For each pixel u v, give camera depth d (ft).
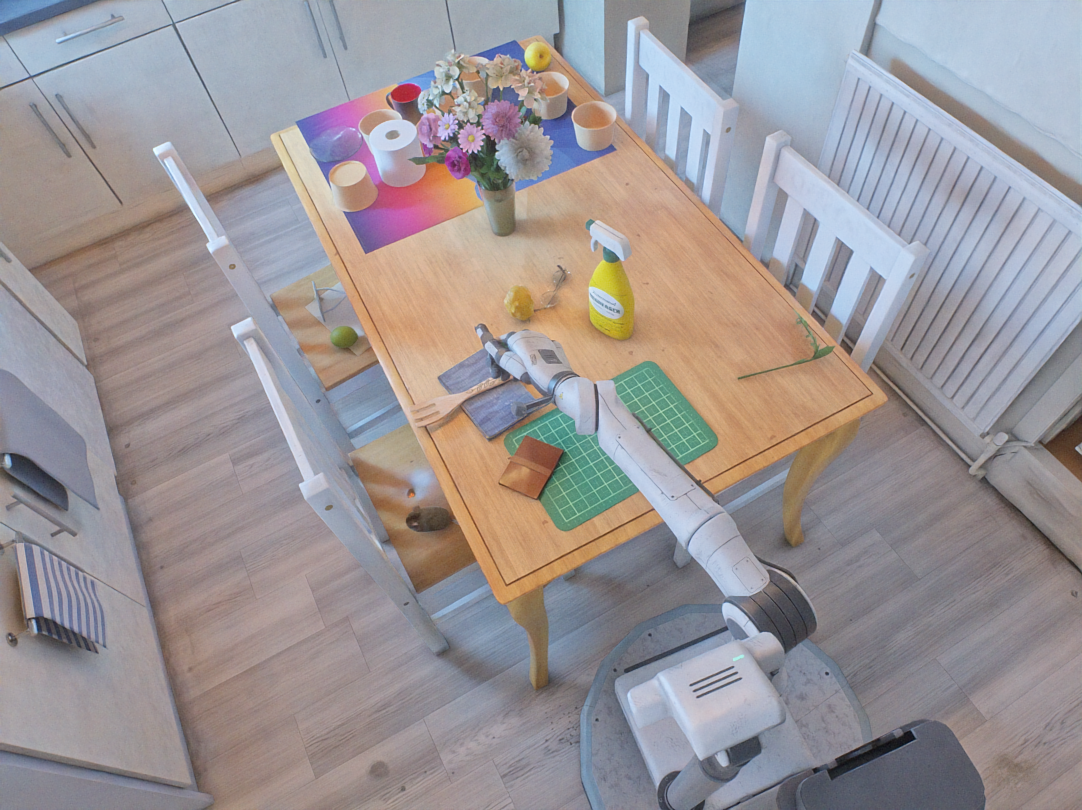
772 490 7.092
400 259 5.729
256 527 7.332
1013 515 6.755
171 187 9.754
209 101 8.947
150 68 8.344
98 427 7.503
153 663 6.040
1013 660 6.088
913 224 5.997
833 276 7.231
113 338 8.843
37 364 6.770
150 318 8.966
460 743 6.110
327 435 5.491
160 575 7.137
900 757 2.735
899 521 6.819
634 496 4.498
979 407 6.260
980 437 6.402
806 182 4.859
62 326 7.814
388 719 6.258
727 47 10.948
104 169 8.921
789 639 3.147
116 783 4.797
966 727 5.851
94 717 4.810
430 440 4.840
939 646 6.200
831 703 5.244
